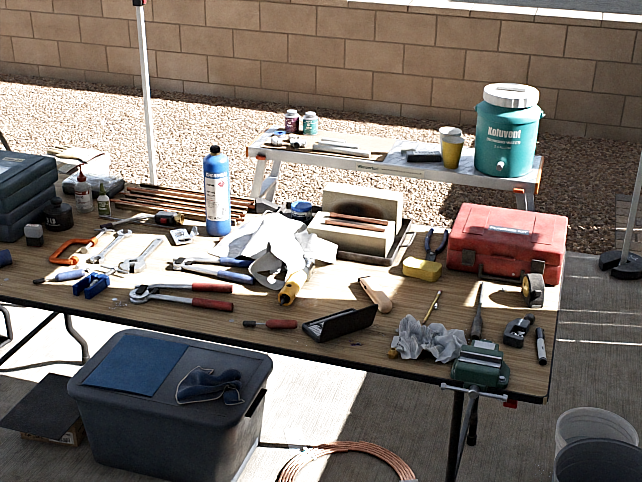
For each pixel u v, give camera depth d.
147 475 2.627
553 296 2.185
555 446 2.781
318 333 1.989
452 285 2.229
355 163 3.665
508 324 2.013
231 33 5.921
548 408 2.960
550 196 4.615
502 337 2.010
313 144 3.740
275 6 5.742
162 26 6.054
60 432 2.651
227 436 2.446
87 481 2.605
